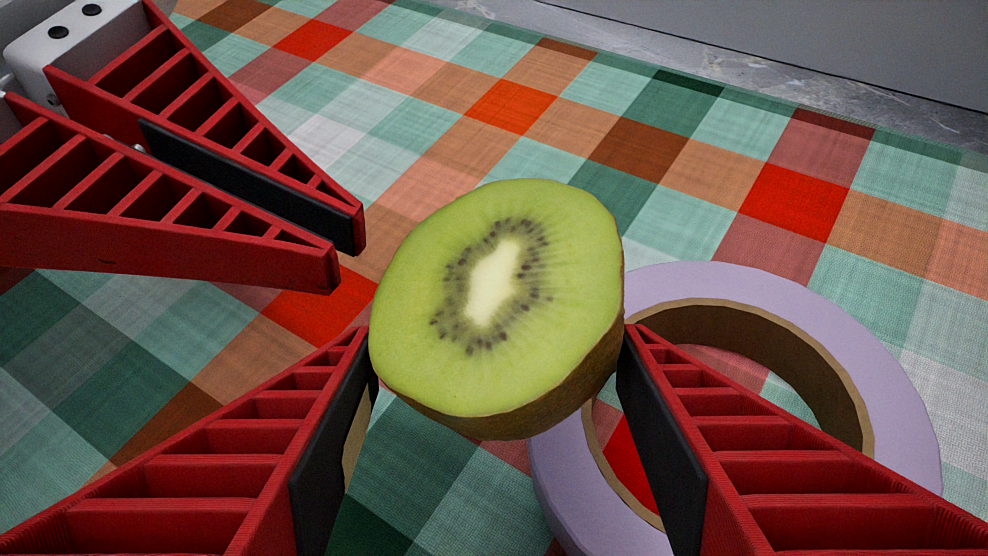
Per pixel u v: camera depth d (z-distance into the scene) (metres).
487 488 0.198
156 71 0.150
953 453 0.193
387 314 0.128
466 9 0.386
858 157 0.277
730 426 0.093
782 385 0.212
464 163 0.295
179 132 0.141
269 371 0.232
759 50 0.328
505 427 0.110
